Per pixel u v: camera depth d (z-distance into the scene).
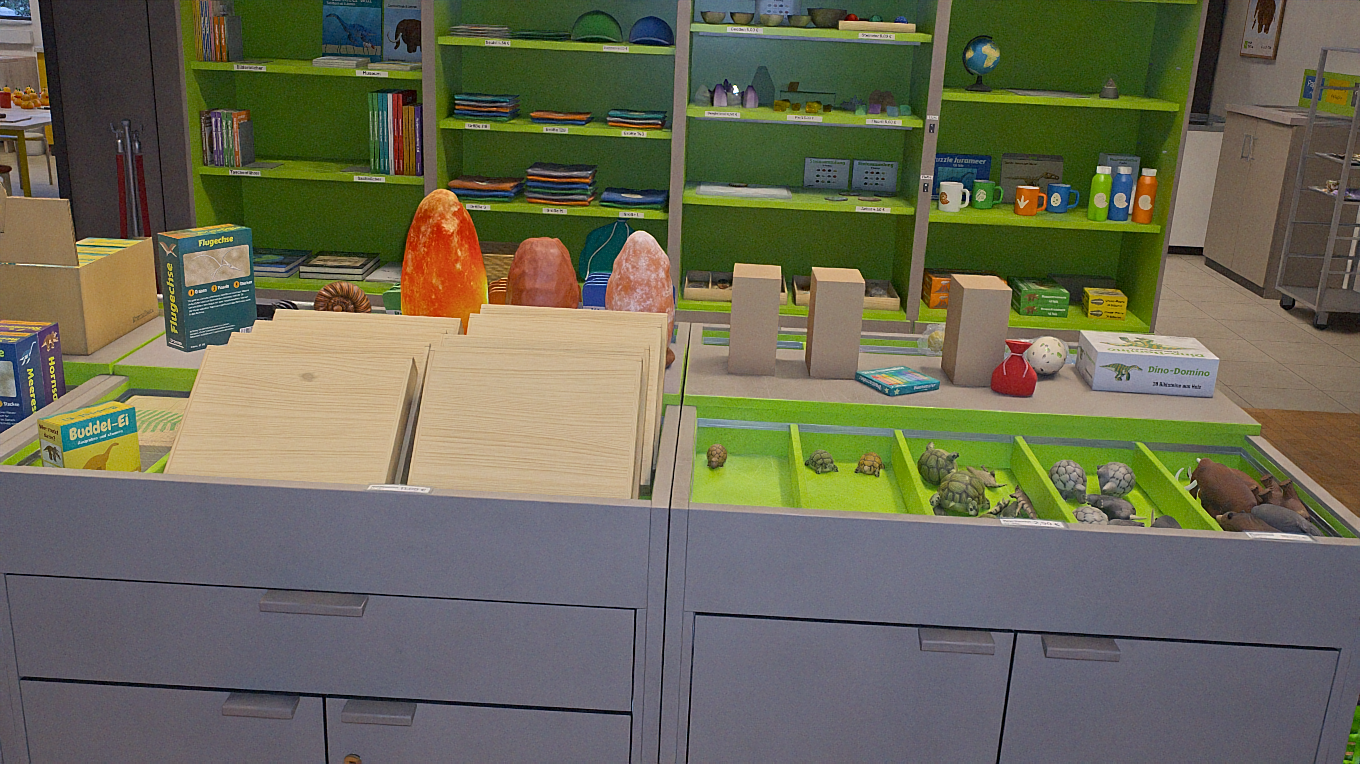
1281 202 6.724
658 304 1.927
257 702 1.582
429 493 1.511
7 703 1.618
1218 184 7.548
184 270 1.923
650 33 4.254
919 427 1.877
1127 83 4.487
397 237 4.752
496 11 4.488
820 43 4.482
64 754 1.638
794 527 1.504
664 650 1.561
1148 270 4.353
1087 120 4.531
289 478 1.582
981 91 4.266
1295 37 7.580
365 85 4.584
